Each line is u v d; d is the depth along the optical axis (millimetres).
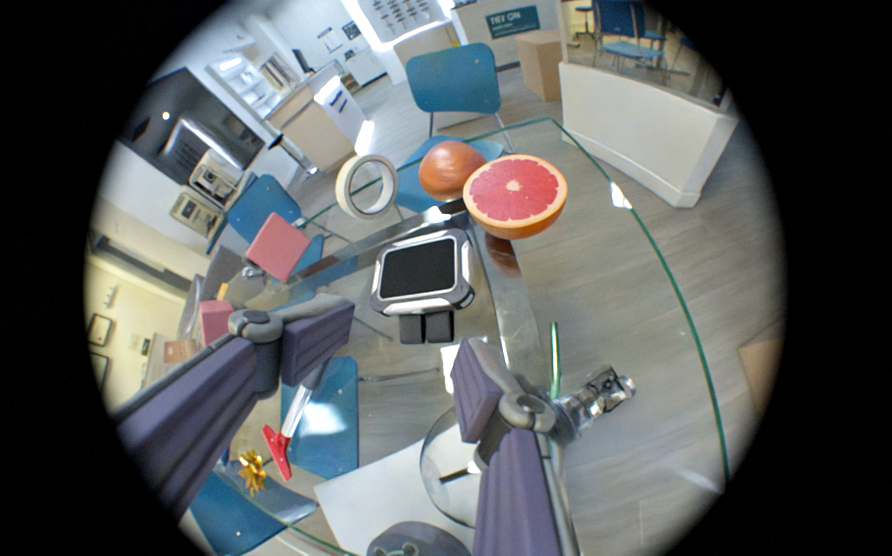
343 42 3332
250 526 211
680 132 501
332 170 2308
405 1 1727
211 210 1212
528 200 207
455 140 856
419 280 226
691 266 646
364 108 3113
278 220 280
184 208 1062
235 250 1941
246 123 2121
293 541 744
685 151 535
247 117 2129
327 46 3314
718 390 429
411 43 1048
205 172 1105
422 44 1056
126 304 1362
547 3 1151
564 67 750
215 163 1113
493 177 236
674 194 717
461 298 203
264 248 276
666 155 639
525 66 1394
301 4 2221
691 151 507
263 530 209
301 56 1449
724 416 376
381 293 239
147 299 1677
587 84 732
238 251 1979
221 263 1048
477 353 63
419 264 234
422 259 235
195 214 1105
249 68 2046
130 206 824
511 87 1726
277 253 289
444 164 266
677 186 682
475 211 227
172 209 944
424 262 232
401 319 242
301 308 52
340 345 69
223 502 252
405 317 241
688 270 650
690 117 419
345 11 2660
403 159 1758
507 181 227
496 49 1718
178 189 1281
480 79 542
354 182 1929
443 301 209
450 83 627
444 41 1031
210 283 957
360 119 2372
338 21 2834
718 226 609
